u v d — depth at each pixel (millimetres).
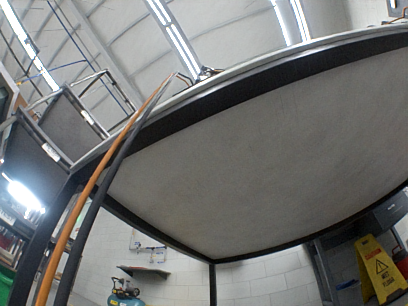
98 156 337
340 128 311
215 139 350
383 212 676
